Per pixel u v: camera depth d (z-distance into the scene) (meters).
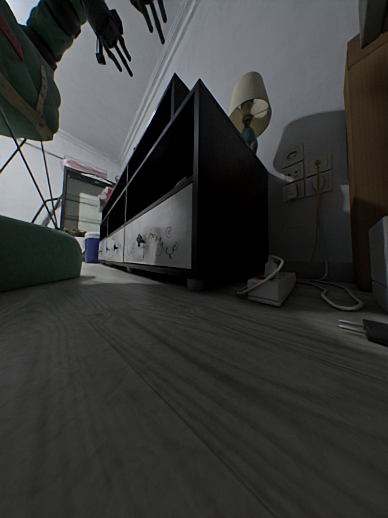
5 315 0.173
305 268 0.546
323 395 0.076
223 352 0.110
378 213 0.326
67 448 0.054
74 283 0.391
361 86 0.356
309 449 0.054
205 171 0.298
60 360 0.099
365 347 0.119
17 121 0.431
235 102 0.538
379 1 0.222
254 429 0.060
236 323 0.160
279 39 0.676
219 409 0.068
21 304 0.214
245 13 0.835
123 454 0.052
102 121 2.342
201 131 0.293
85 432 0.059
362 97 0.354
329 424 0.063
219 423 0.062
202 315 0.181
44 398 0.072
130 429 0.060
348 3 0.499
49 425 0.061
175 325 0.153
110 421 0.063
